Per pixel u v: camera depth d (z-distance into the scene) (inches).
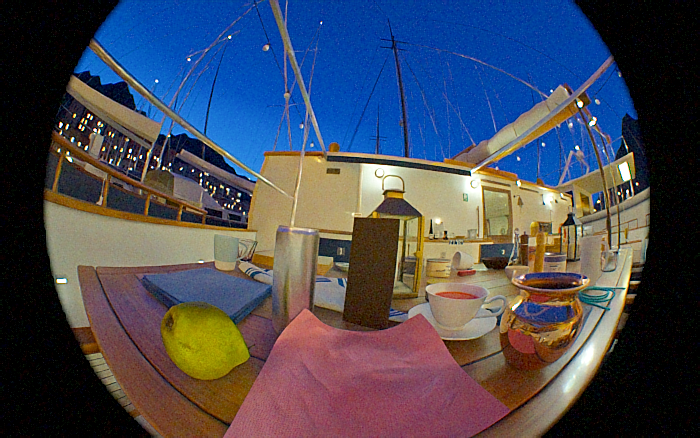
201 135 18.30
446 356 4.87
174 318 2.30
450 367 4.16
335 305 10.84
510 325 3.36
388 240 9.69
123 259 15.22
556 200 103.16
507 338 3.18
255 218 114.24
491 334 5.70
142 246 22.79
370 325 8.74
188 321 2.53
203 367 2.08
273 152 120.54
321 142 96.54
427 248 45.49
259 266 20.91
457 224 107.34
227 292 9.12
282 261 7.35
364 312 9.12
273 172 120.22
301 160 66.68
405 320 9.11
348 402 3.01
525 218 103.82
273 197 116.55
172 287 6.39
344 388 3.71
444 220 108.41
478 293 8.08
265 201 116.28
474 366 3.75
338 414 2.46
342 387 3.76
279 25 28.34
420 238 15.15
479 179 112.72
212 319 3.18
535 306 2.81
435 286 10.06
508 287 12.79
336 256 44.53
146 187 24.78
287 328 6.42
